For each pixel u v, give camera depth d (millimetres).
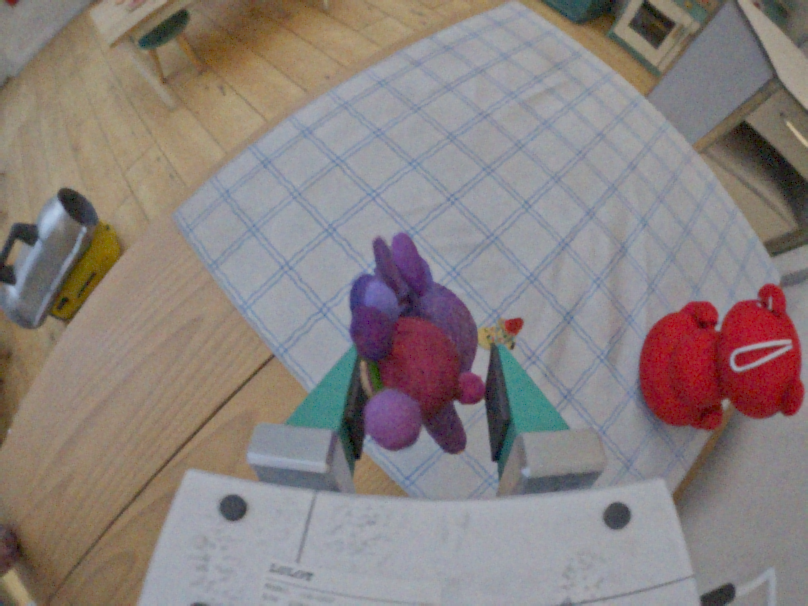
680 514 266
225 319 274
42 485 225
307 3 1308
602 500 61
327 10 1298
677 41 1091
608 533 54
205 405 261
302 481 75
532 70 337
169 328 270
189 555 50
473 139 314
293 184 297
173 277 277
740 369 159
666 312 296
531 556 53
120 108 1164
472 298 288
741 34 380
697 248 312
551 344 285
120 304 270
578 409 277
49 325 981
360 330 84
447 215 299
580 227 305
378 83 321
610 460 270
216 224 287
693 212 320
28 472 225
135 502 239
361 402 105
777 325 149
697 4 838
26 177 1083
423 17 1310
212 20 1277
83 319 264
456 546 56
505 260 295
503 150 314
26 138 1125
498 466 100
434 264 291
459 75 328
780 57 314
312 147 304
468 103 321
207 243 284
